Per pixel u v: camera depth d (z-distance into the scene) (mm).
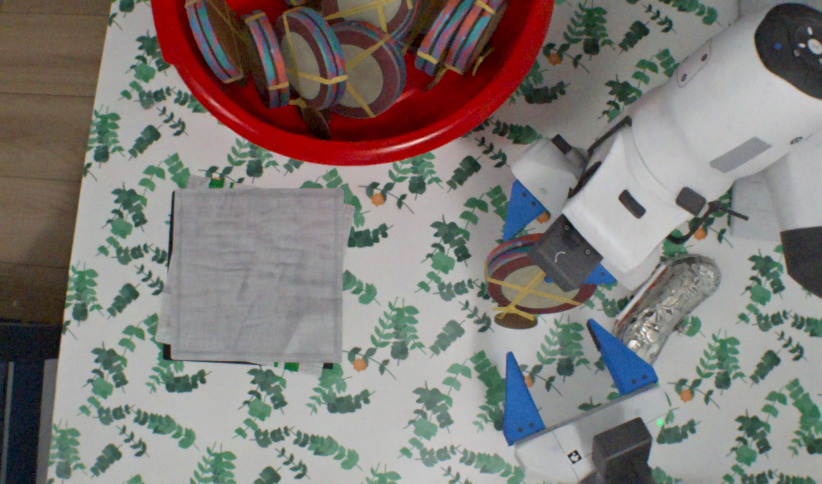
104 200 968
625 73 975
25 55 1834
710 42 533
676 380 937
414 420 937
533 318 830
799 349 938
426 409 938
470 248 956
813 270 547
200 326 948
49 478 935
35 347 1180
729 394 934
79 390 945
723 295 946
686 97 539
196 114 977
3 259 1786
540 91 974
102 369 948
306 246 956
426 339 946
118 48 987
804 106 489
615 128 600
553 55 978
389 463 932
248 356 944
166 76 982
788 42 491
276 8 985
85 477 935
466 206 961
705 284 922
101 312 955
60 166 1805
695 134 539
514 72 833
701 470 926
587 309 947
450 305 950
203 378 945
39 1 1847
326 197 961
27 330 1151
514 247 778
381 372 943
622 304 947
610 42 979
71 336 952
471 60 890
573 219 590
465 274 953
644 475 669
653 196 591
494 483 928
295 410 940
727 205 957
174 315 950
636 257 583
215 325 948
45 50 1834
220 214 961
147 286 957
